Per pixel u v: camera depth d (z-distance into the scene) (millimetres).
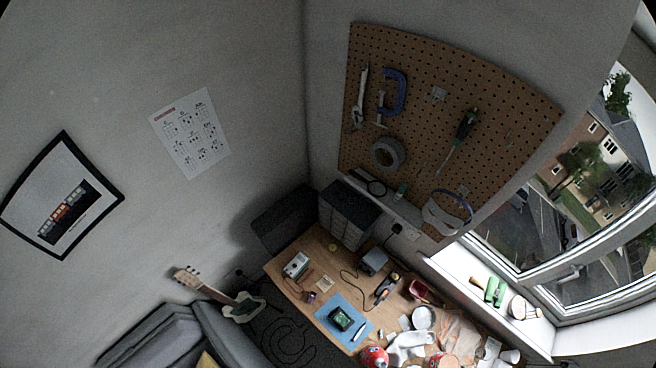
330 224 1032
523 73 217
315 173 1185
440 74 352
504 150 332
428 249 801
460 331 708
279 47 550
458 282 740
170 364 750
